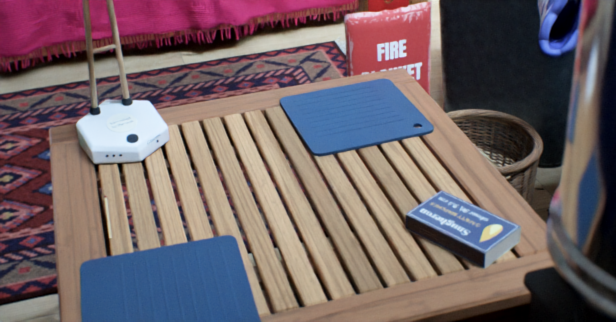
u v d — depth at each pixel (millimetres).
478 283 928
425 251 991
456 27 1922
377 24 1405
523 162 1393
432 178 1111
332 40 2603
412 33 1429
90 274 967
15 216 1872
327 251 991
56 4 2384
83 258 1000
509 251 974
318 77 2381
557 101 1835
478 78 1942
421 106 1275
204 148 1203
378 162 1150
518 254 974
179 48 2608
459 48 1943
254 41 2625
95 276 963
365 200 1081
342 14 2775
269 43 2607
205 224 1048
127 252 1007
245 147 1200
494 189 1080
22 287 1657
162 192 1113
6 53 2395
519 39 1817
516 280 929
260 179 1128
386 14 1406
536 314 732
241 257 980
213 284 941
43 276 1683
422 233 1001
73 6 2385
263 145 1203
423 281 936
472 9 1869
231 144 1330
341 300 916
